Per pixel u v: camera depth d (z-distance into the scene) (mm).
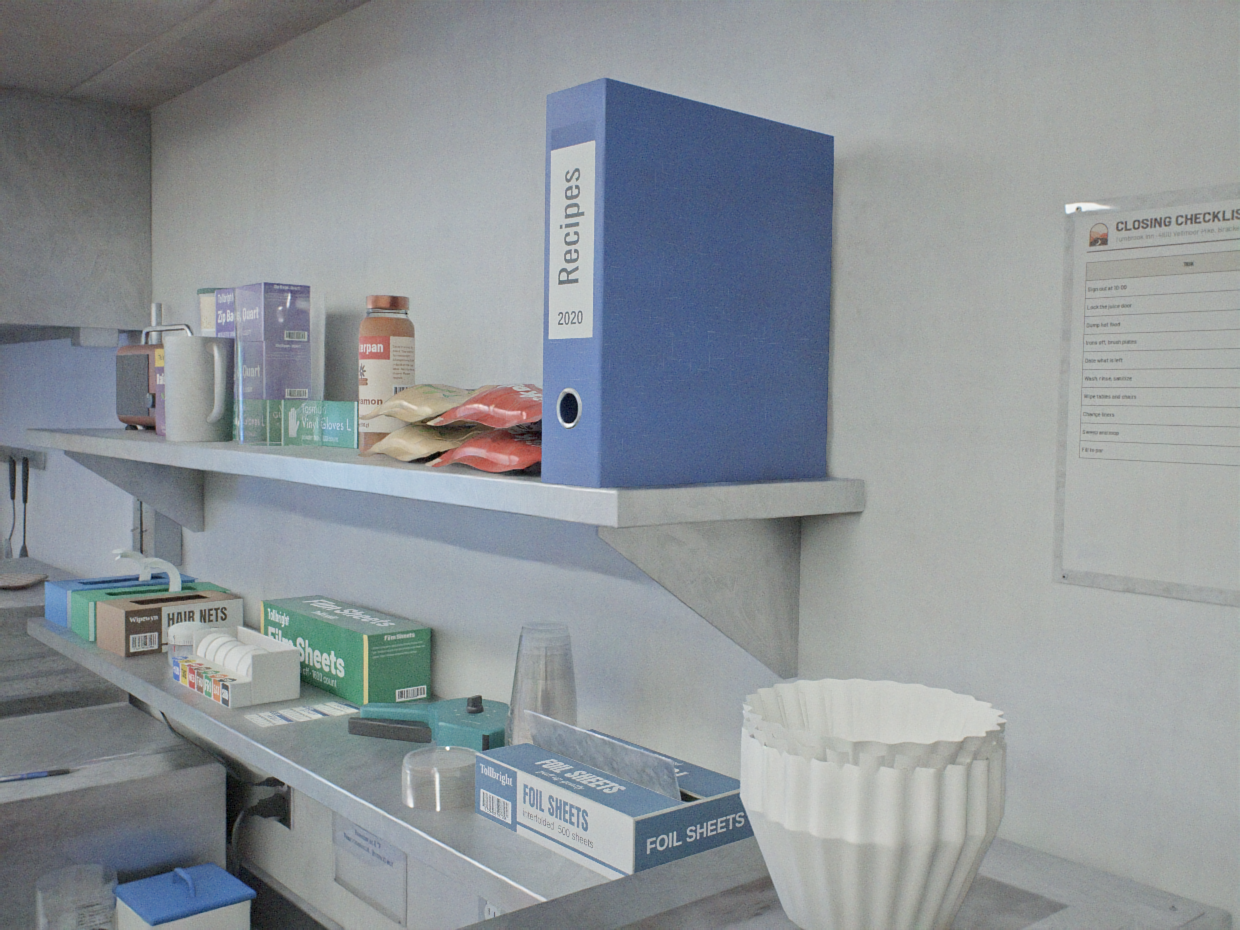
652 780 1116
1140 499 928
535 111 1513
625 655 1405
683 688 1330
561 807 1120
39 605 2465
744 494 1028
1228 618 883
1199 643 899
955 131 1049
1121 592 944
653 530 1068
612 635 1422
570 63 1457
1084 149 959
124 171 2515
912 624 1096
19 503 3417
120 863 2005
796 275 1107
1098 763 962
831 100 1153
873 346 1122
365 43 1839
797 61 1184
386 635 1649
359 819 1271
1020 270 1004
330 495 1962
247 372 1822
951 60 1050
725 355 1049
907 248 1090
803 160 1106
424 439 1284
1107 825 958
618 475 972
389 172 1793
